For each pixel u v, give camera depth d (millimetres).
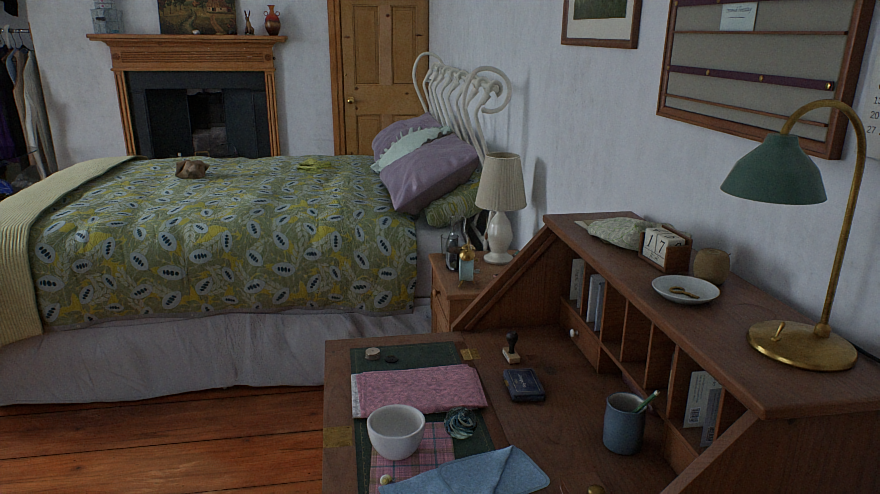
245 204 2601
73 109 4522
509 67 2636
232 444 2308
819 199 736
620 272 1139
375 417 1088
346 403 1227
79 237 2349
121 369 2498
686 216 1344
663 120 1420
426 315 2667
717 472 768
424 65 4827
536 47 2277
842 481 808
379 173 3248
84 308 2369
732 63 1145
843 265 931
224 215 2507
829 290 848
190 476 2143
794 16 988
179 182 2926
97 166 3223
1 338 2313
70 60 4417
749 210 1137
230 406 2540
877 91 852
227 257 2405
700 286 1059
